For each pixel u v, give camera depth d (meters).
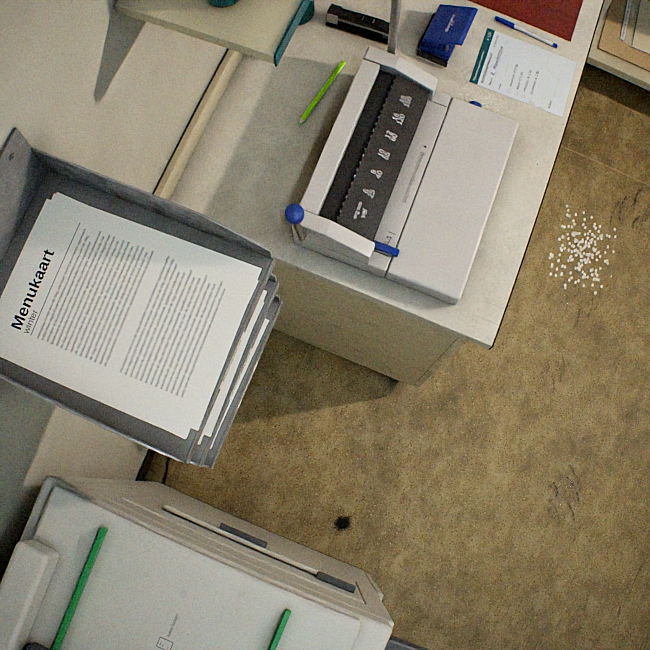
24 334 0.906
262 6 0.943
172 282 0.922
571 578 2.153
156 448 0.857
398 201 1.405
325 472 2.214
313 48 1.531
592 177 2.427
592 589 2.145
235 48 0.942
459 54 1.534
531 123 1.502
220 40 0.936
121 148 1.175
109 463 1.803
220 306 0.917
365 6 1.556
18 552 1.079
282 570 1.334
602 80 2.508
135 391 0.893
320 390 2.265
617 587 2.147
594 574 2.155
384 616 1.257
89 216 0.939
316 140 1.485
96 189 0.949
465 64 1.529
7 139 0.838
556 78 1.527
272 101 1.503
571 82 1.525
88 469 1.651
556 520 2.190
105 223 0.937
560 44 1.546
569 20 1.559
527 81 1.523
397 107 1.397
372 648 1.153
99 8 0.914
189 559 1.148
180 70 1.278
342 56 1.528
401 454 2.228
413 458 2.226
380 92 1.403
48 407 1.287
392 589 2.143
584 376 2.284
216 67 1.451
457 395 2.267
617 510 2.197
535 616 2.128
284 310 1.905
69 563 1.142
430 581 2.149
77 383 0.895
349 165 1.370
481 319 1.413
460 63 1.529
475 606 2.134
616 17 2.287
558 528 2.185
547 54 1.539
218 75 1.448
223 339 0.908
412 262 1.380
